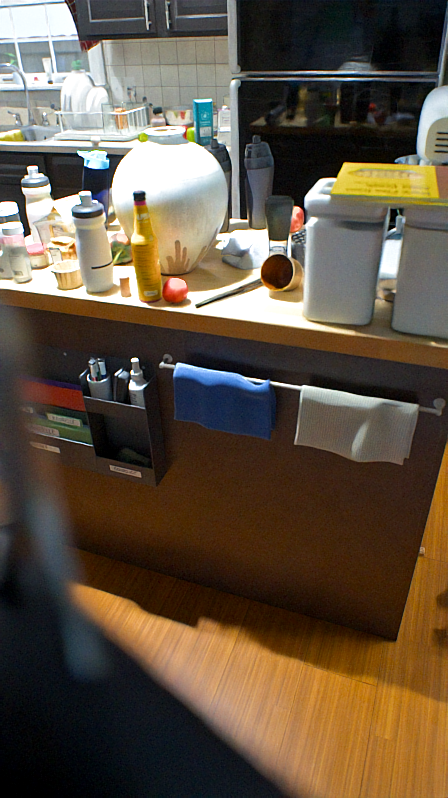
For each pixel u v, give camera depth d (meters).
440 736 1.318
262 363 1.188
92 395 1.340
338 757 1.289
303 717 1.368
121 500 1.614
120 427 1.446
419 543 1.307
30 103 3.403
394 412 1.096
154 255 1.155
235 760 0.155
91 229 1.181
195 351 1.232
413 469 1.199
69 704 0.167
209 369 1.206
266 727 1.351
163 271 1.323
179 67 3.082
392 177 1.000
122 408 1.317
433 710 1.369
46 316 1.330
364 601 1.485
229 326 1.149
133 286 1.287
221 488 1.440
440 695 1.400
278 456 1.313
